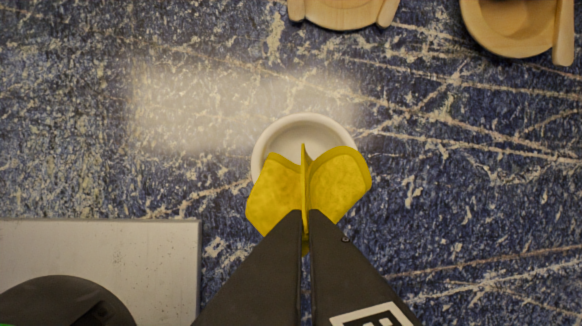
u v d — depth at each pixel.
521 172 0.326
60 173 0.295
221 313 0.100
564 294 0.331
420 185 0.319
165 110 0.301
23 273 0.282
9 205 0.293
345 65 0.312
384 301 0.104
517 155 0.325
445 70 0.319
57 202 0.296
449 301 0.322
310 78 0.310
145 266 0.289
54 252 0.284
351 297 0.107
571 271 0.331
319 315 0.099
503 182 0.324
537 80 0.325
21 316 0.231
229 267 0.307
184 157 0.303
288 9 0.290
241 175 0.307
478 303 0.324
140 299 0.289
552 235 0.329
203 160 0.304
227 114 0.305
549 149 0.327
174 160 0.302
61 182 0.296
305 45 0.309
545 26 0.296
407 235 0.318
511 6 0.316
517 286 0.327
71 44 0.294
